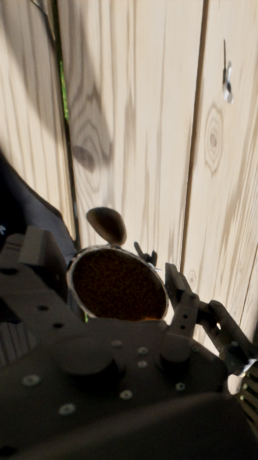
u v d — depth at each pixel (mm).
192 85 203
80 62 152
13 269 53
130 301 95
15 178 151
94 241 201
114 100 171
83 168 175
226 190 276
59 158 164
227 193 279
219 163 254
